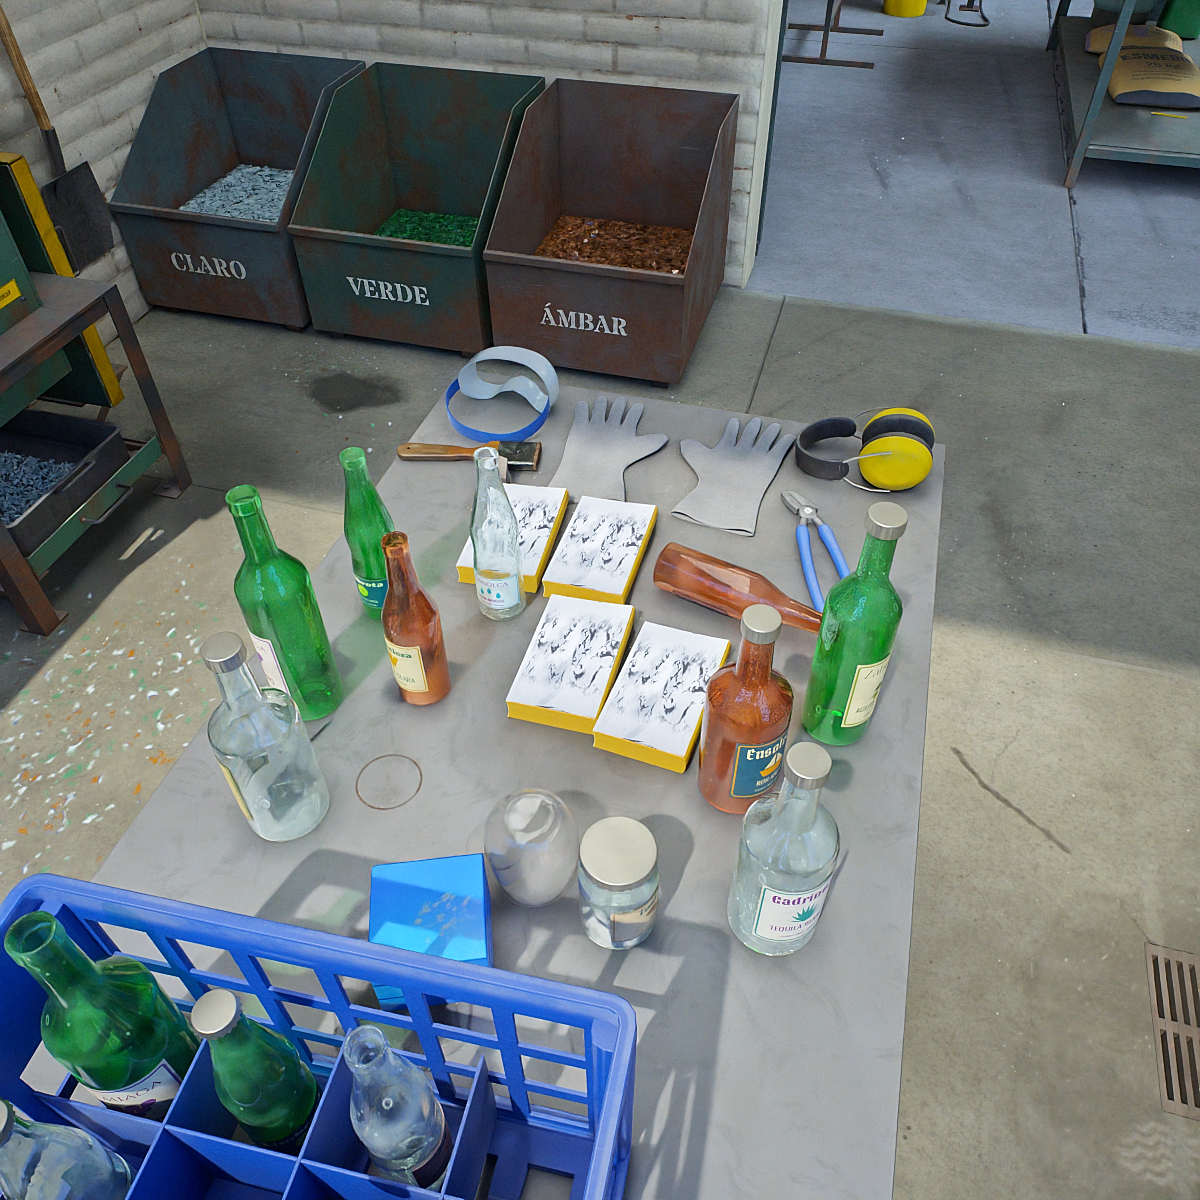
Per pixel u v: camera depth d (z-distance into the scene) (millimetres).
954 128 4634
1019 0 6187
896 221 3920
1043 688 2201
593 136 3283
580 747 1065
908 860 965
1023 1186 1502
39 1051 842
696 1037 846
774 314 3400
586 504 1315
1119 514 2627
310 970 891
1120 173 4244
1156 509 2641
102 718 2160
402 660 1048
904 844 978
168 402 3041
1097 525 2596
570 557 1240
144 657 2287
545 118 3155
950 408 2987
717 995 872
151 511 2666
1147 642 2298
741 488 1373
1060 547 2535
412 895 853
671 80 3120
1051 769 2046
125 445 2557
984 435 2886
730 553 1286
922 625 1191
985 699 2180
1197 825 1948
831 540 1279
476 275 2969
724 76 3064
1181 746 2085
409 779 1037
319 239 3025
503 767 1047
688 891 943
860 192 4122
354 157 3302
